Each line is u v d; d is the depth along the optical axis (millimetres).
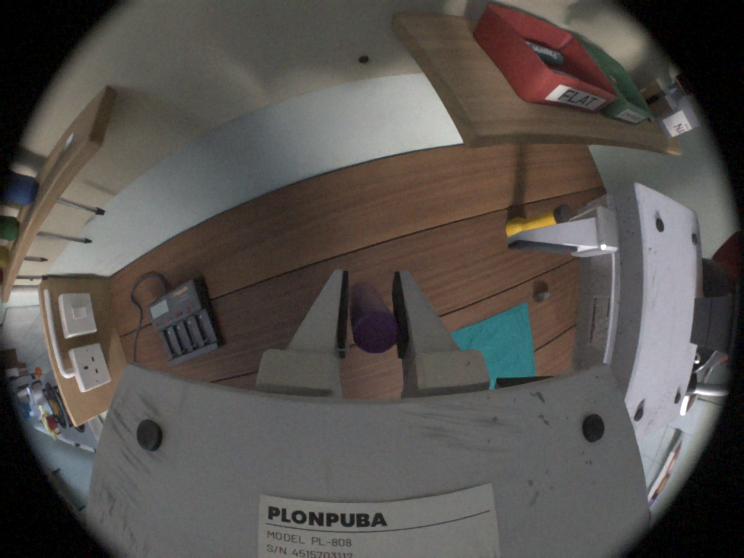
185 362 384
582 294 100
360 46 137
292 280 397
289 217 398
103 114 62
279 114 218
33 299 169
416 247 408
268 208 396
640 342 52
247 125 214
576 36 93
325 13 95
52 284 187
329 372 54
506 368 417
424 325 71
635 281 58
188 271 386
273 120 225
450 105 114
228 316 390
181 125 146
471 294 413
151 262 380
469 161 416
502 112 105
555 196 430
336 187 402
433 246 410
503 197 419
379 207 406
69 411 153
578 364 96
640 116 91
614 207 69
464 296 413
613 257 70
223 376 388
